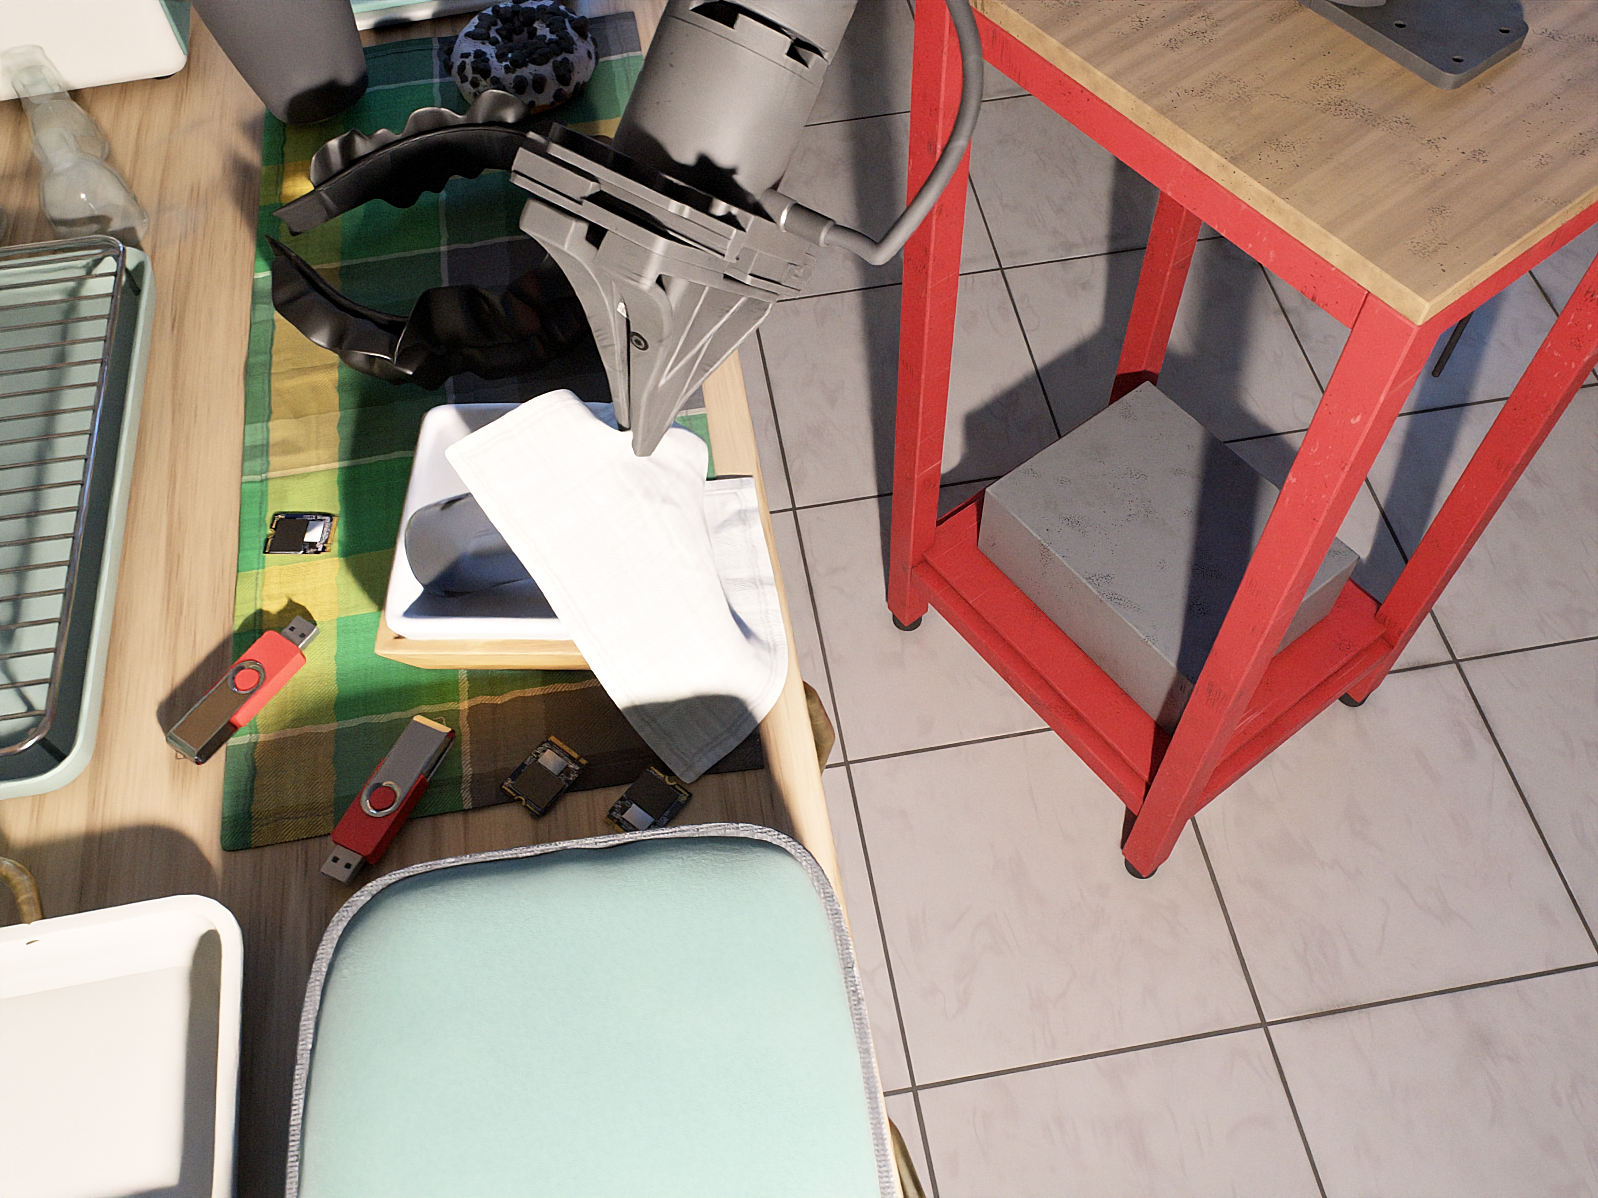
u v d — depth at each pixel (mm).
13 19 747
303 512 634
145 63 783
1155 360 1429
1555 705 1446
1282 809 1394
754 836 474
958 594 1384
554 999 436
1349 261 709
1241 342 1729
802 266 494
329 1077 429
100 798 561
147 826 553
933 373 1163
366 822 539
